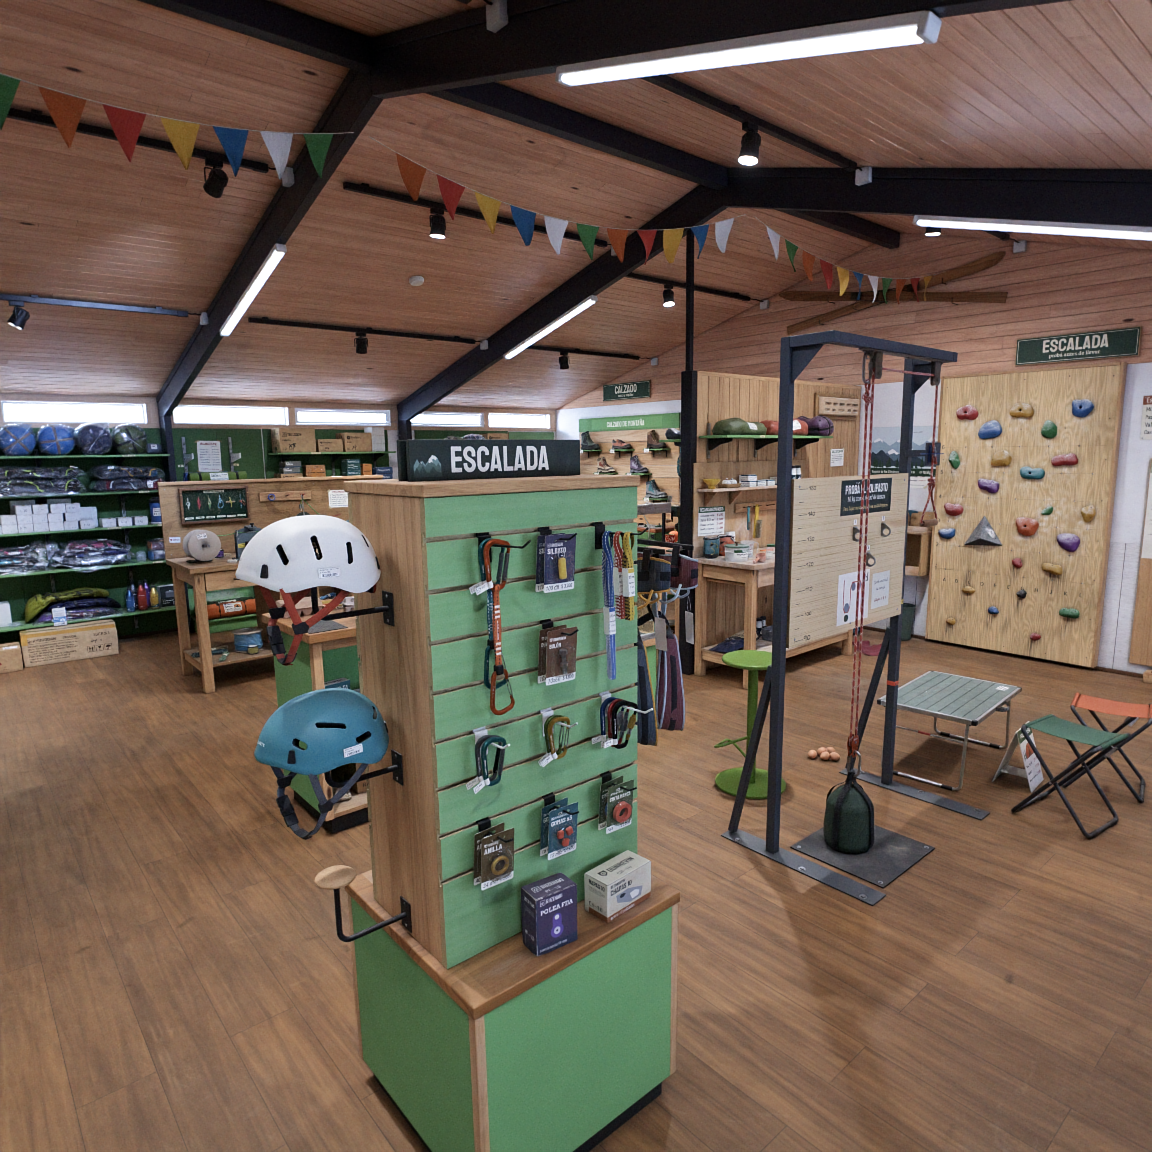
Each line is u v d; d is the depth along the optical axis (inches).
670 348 326.97
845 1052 80.97
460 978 60.44
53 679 224.11
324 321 236.55
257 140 148.70
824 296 268.17
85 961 97.18
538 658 63.10
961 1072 77.94
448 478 62.71
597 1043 67.22
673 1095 75.90
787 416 109.81
